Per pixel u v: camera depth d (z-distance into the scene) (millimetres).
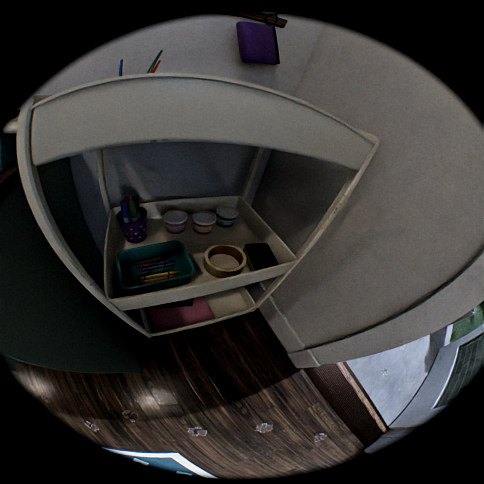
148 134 96
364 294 359
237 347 641
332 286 448
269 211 631
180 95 77
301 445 208
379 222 305
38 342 79
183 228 486
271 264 438
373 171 281
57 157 65
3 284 54
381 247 310
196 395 429
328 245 442
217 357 588
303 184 467
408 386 413
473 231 114
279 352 652
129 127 83
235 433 289
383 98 159
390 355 649
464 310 113
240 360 596
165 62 153
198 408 379
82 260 366
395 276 285
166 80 61
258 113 113
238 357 606
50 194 198
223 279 336
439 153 132
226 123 113
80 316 255
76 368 129
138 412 277
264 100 102
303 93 324
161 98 74
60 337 143
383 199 283
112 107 61
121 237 428
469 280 116
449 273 169
